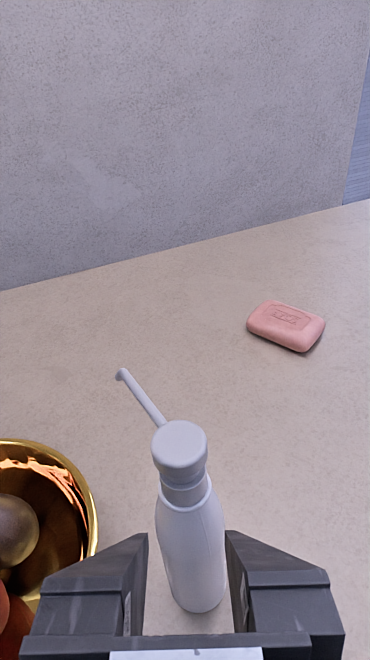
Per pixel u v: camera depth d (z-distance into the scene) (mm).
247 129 1037
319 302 639
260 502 425
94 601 135
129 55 861
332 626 126
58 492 404
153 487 445
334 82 1038
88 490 347
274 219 1225
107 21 815
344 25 965
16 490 418
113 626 127
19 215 979
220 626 353
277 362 558
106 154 962
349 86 1057
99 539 411
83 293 698
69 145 925
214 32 887
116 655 117
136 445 483
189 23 862
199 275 711
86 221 1041
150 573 386
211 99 966
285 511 417
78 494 374
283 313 585
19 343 622
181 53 890
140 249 1138
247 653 116
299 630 125
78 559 382
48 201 982
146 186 1038
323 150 1142
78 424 510
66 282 724
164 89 921
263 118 1033
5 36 778
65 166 948
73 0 779
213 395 527
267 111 1026
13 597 374
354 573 374
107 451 481
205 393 530
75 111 889
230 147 1050
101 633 122
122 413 517
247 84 972
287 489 433
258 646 118
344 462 450
